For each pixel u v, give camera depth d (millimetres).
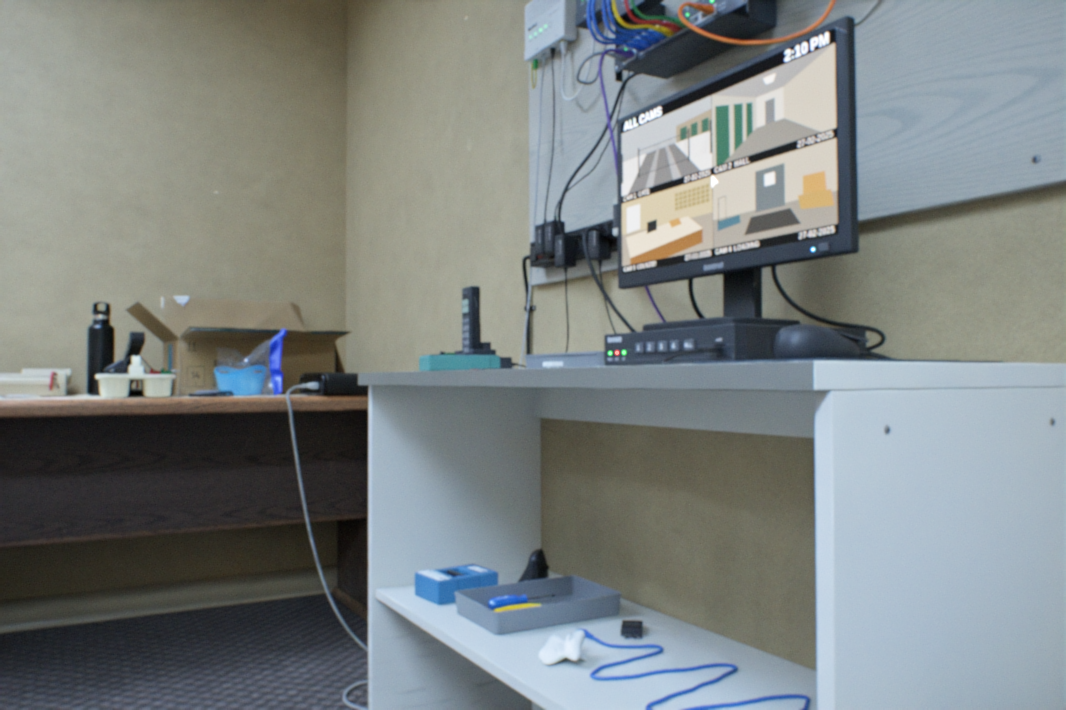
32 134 2734
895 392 763
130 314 2753
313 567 3143
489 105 2191
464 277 2311
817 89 970
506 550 1892
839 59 944
